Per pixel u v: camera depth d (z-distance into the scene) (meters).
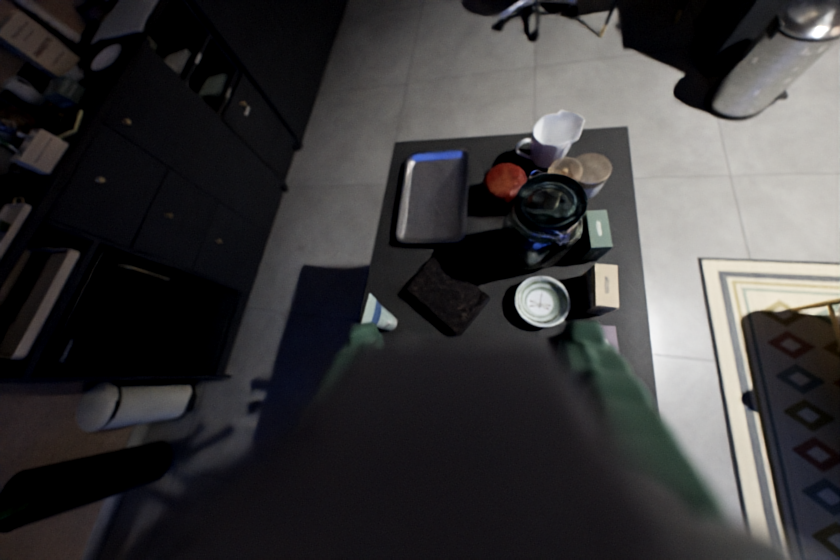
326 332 1.453
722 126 1.324
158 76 1.070
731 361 1.031
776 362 1.001
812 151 1.200
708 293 1.116
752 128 1.289
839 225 1.093
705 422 0.996
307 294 1.555
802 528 0.861
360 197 1.692
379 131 1.834
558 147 0.500
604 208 0.521
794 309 1.021
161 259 1.127
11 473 1.070
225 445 1.381
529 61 1.731
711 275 1.134
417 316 0.537
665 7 1.625
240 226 1.481
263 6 1.520
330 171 1.819
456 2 2.081
